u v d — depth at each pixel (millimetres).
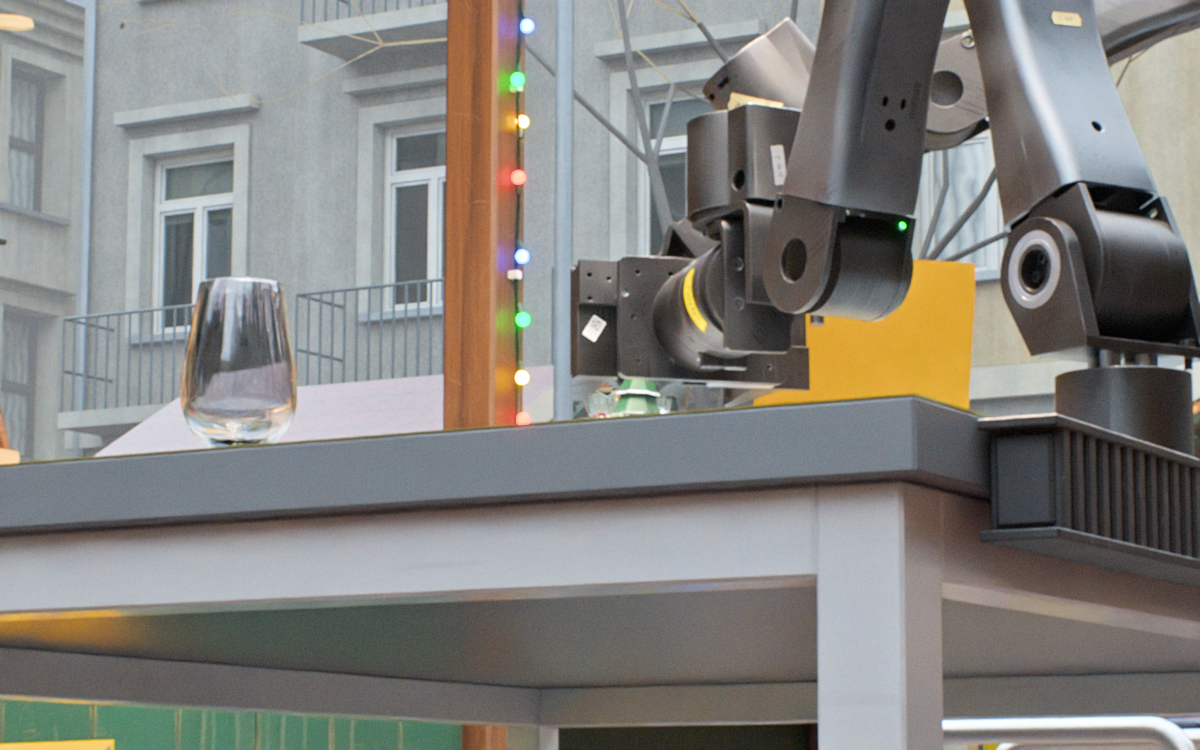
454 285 2954
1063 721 5548
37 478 1205
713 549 1058
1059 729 5542
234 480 1155
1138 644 1943
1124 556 1105
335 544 1140
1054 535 1037
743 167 1653
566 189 11283
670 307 1713
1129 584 1208
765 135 1658
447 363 2946
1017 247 1421
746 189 1649
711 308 1657
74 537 1204
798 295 1591
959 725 5644
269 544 1155
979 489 1060
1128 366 1378
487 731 2868
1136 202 1454
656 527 1070
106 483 1187
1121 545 1088
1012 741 5595
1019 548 1074
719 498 1059
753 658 2108
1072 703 2311
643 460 1065
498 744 2877
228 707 2180
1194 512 1164
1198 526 1165
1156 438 1375
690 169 1685
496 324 2931
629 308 1745
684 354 1728
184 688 2137
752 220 1643
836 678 1027
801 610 1645
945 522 1054
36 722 2335
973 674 2321
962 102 1902
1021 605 1162
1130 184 1431
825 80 1582
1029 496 1049
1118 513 1090
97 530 1200
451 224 2966
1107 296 1394
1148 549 1112
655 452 1063
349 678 2313
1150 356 1405
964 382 2021
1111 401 1378
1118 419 1375
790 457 1036
